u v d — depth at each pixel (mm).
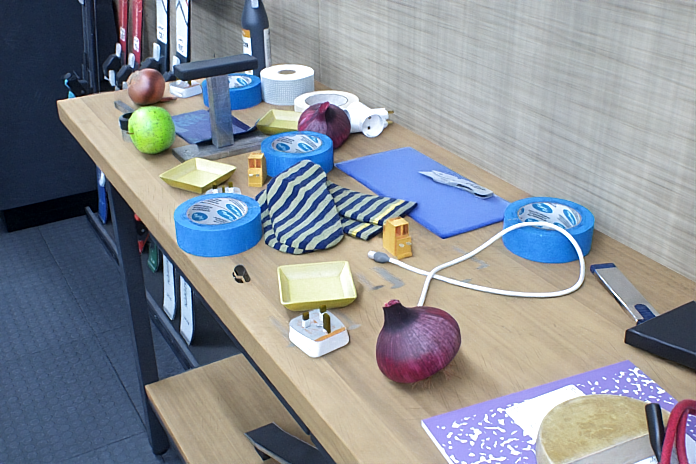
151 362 1891
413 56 1385
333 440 764
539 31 1107
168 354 2384
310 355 854
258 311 936
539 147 1165
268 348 872
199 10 2230
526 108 1169
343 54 1594
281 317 925
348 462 745
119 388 2247
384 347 798
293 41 1772
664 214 997
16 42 2823
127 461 1996
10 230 3083
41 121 2972
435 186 1228
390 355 789
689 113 930
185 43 2000
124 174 1292
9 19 2783
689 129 935
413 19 1358
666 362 840
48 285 2739
